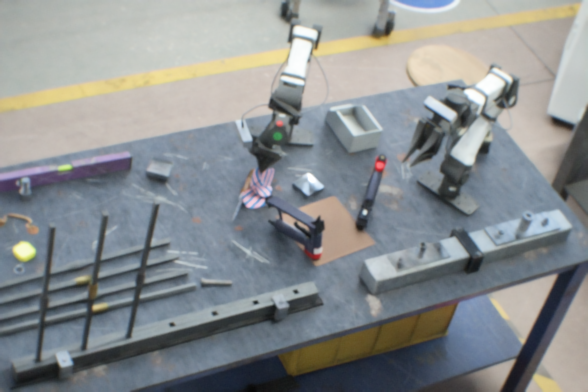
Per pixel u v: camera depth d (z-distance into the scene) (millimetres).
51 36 5158
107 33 5240
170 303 3246
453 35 5713
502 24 5858
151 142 3657
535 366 4095
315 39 3450
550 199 3824
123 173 3545
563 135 5354
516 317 4547
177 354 3136
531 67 5660
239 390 3777
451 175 3630
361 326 3324
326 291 3380
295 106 3353
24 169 3482
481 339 4143
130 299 3207
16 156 4629
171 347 3147
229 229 3472
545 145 5280
